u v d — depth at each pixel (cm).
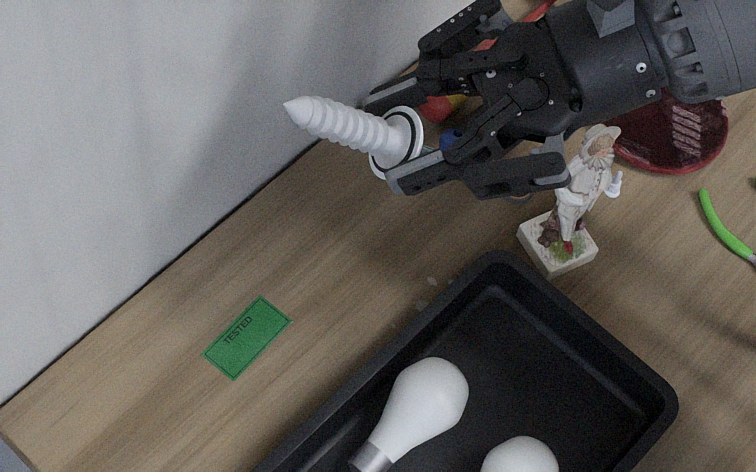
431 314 99.9
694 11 71.5
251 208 107.8
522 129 76.3
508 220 109.4
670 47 72.6
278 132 105.1
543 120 75.6
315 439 95.8
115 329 101.3
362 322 103.5
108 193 89.4
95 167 85.5
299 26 95.1
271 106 100.7
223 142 98.4
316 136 112.0
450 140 109.1
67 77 75.6
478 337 103.3
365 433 98.5
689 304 106.9
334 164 110.6
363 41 106.0
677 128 113.3
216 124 95.4
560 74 76.4
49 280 91.1
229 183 104.4
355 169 110.5
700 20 71.5
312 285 104.8
